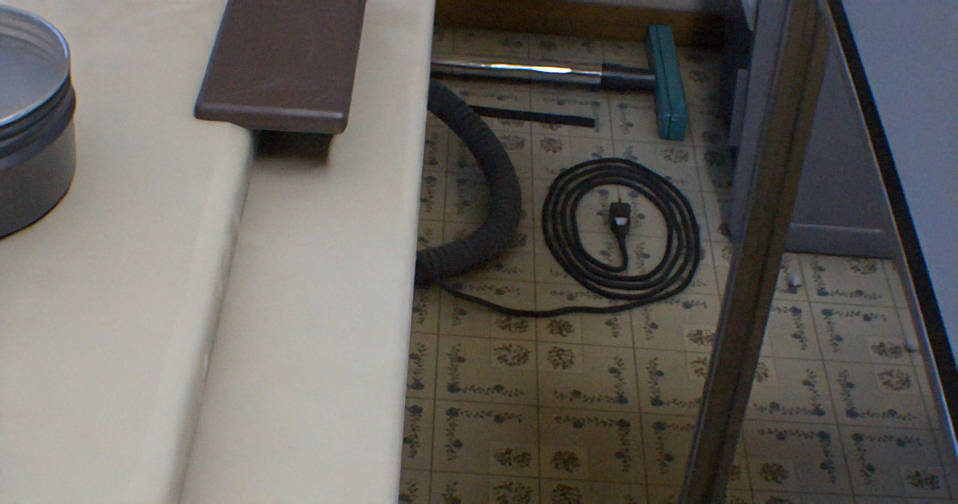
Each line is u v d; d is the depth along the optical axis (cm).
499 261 200.6
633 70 235.2
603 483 170.1
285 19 49.6
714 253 205.6
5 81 44.3
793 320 195.6
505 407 178.7
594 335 190.2
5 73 44.2
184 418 36.2
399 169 47.8
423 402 178.3
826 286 201.8
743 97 200.7
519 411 178.4
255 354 40.5
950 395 60.2
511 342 188.0
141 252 40.2
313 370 40.2
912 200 65.9
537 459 172.3
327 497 36.7
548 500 167.4
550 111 230.7
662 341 190.3
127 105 45.8
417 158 48.9
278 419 38.6
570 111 231.1
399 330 42.0
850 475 173.7
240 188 43.9
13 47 43.7
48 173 40.4
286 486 36.8
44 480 33.5
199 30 49.7
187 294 39.1
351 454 37.9
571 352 187.4
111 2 50.8
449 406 178.1
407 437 173.5
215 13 50.6
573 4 246.0
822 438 178.4
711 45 249.7
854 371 188.4
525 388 181.6
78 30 49.2
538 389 181.6
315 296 42.6
